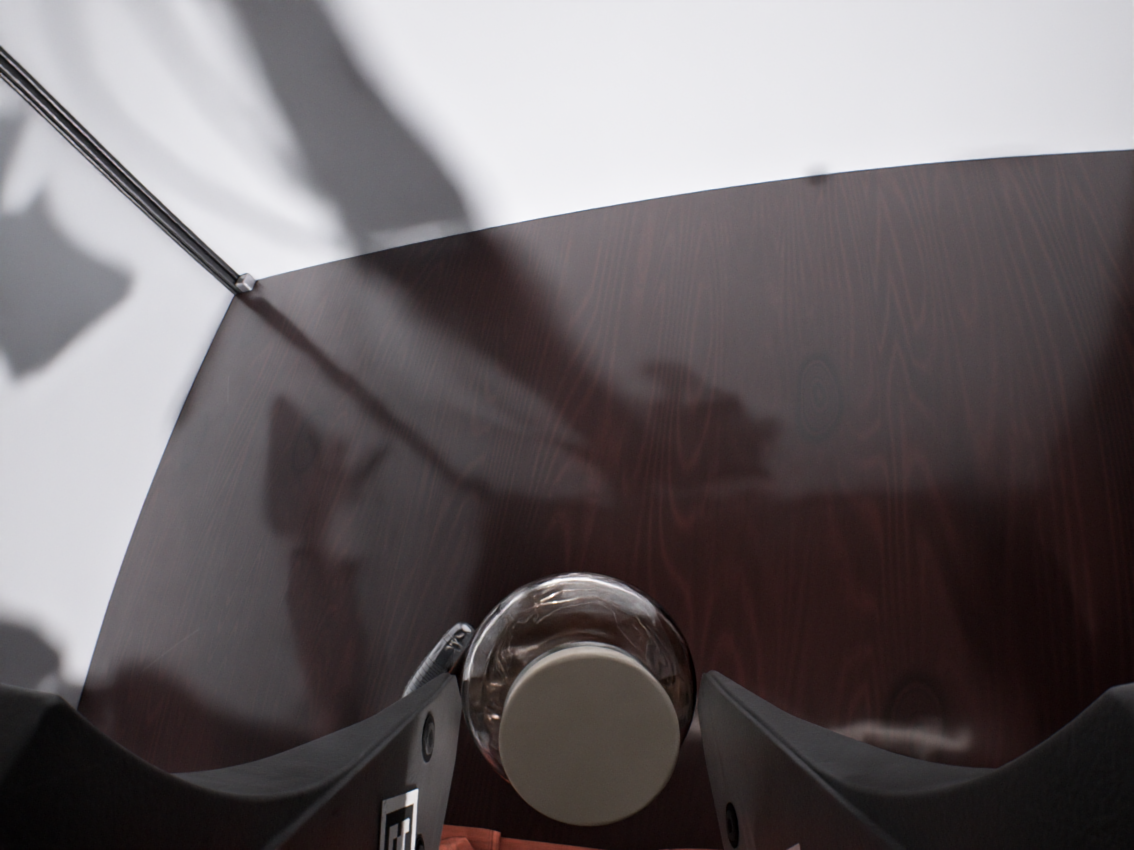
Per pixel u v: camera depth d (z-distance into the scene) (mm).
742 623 440
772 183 620
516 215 726
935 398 459
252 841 52
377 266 802
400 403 669
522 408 604
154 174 739
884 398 475
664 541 491
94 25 542
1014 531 394
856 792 63
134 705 619
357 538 606
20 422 628
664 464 522
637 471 528
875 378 486
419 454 626
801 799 76
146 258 787
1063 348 433
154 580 698
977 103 492
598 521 520
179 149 697
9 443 615
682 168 629
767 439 498
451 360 669
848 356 503
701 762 405
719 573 463
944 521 417
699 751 409
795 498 467
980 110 497
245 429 755
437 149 658
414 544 578
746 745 101
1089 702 326
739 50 506
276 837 56
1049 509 389
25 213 628
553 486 551
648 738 95
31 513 634
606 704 96
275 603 608
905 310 502
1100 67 427
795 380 512
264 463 711
